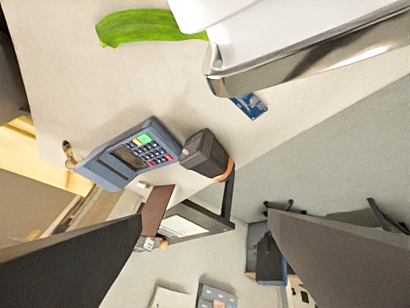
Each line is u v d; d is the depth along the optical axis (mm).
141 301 1703
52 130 342
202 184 386
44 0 184
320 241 57
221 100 220
